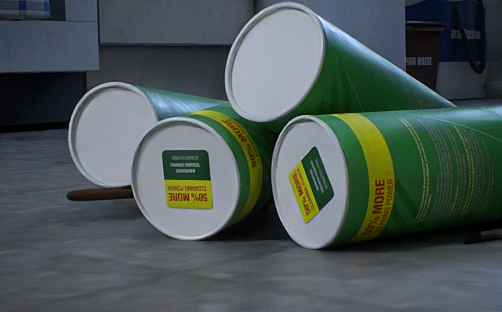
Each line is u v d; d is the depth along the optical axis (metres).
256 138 0.521
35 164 1.003
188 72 1.979
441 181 0.479
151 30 1.842
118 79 1.840
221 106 0.542
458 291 0.377
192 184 0.507
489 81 3.195
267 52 0.513
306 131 0.477
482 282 0.392
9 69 1.571
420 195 0.473
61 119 1.715
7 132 1.654
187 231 0.513
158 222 0.521
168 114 0.607
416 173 0.470
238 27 2.025
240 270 0.429
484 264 0.429
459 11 2.773
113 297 0.382
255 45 0.520
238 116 0.528
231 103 0.516
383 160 0.462
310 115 0.477
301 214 0.486
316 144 0.471
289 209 0.496
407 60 2.567
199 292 0.387
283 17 0.513
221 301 0.371
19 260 0.467
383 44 2.386
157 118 0.591
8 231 0.558
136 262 0.454
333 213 0.462
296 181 0.488
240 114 0.509
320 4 2.191
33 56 1.605
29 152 1.175
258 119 0.499
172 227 0.517
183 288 0.395
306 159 0.478
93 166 0.611
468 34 2.823
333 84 0.493
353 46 0.513
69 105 1.727
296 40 0.502
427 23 2.567
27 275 0.430
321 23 0.494
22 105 1.652
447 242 0.486
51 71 1.687
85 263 0.455
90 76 1.789
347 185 0.449
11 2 1.476
